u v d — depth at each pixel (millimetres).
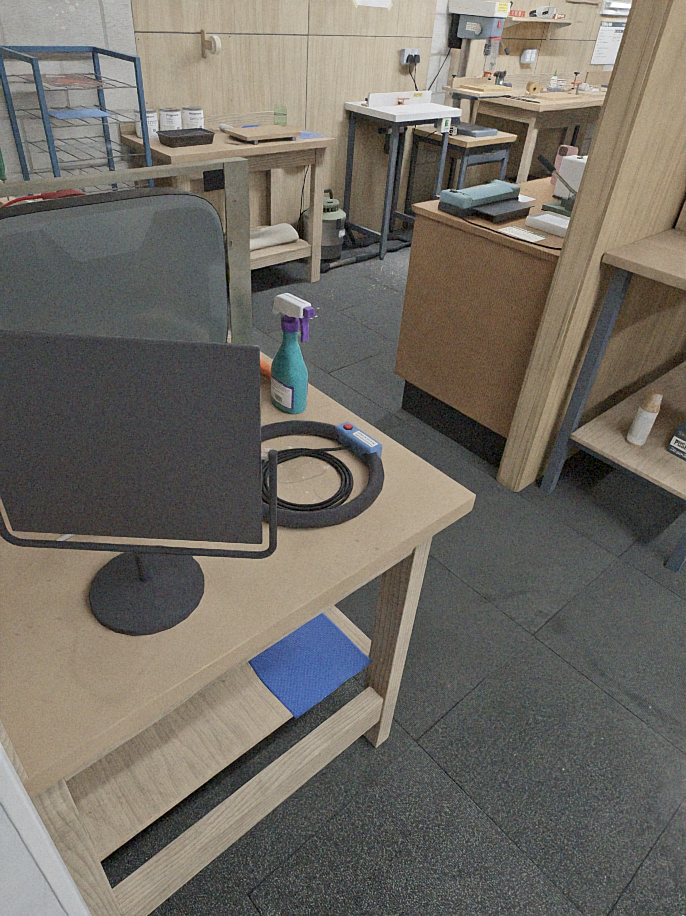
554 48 4898
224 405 647
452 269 2206
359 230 4227
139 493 723
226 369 621
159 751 1160
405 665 1688
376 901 1248
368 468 1072
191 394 639
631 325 2227
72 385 634
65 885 523
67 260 859
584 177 1693
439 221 2172
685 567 2054
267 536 926
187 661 750
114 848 1035
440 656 1718
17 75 2655
